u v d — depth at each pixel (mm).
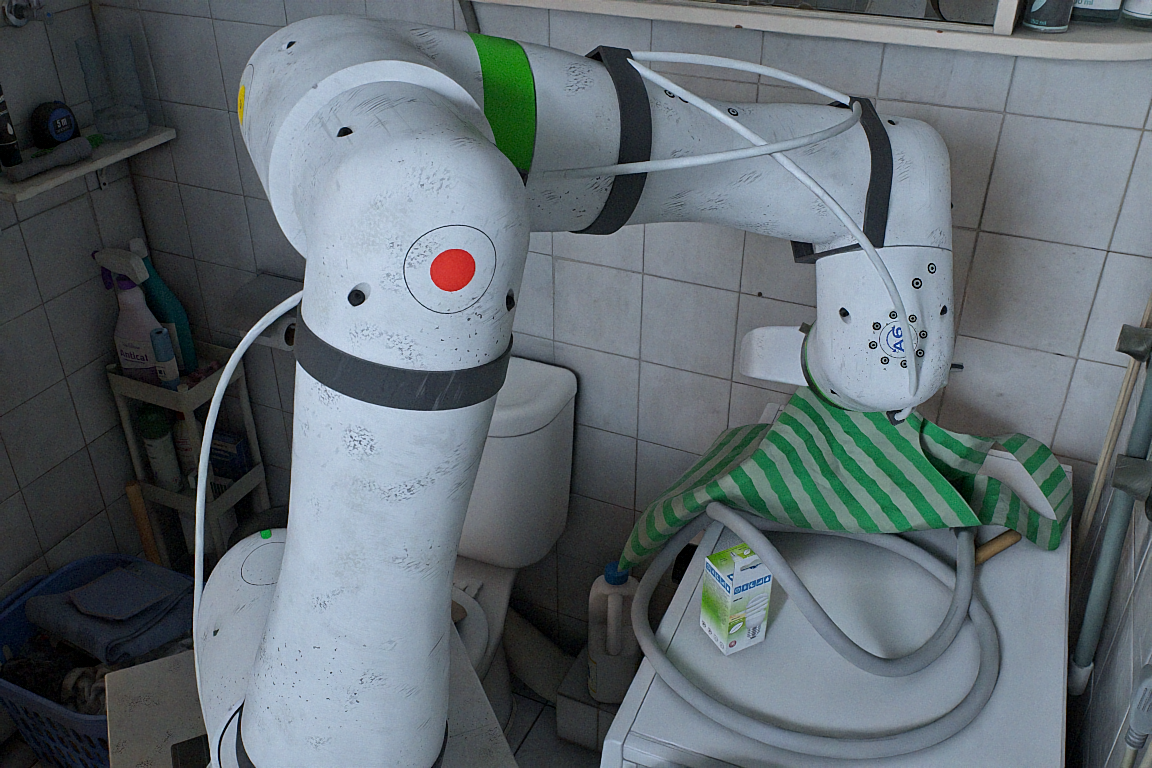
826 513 1076
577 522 1892
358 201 453
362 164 456
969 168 1301
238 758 619
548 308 1685
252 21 1657
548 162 645
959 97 1266
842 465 1096
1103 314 1319
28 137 1731
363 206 451
